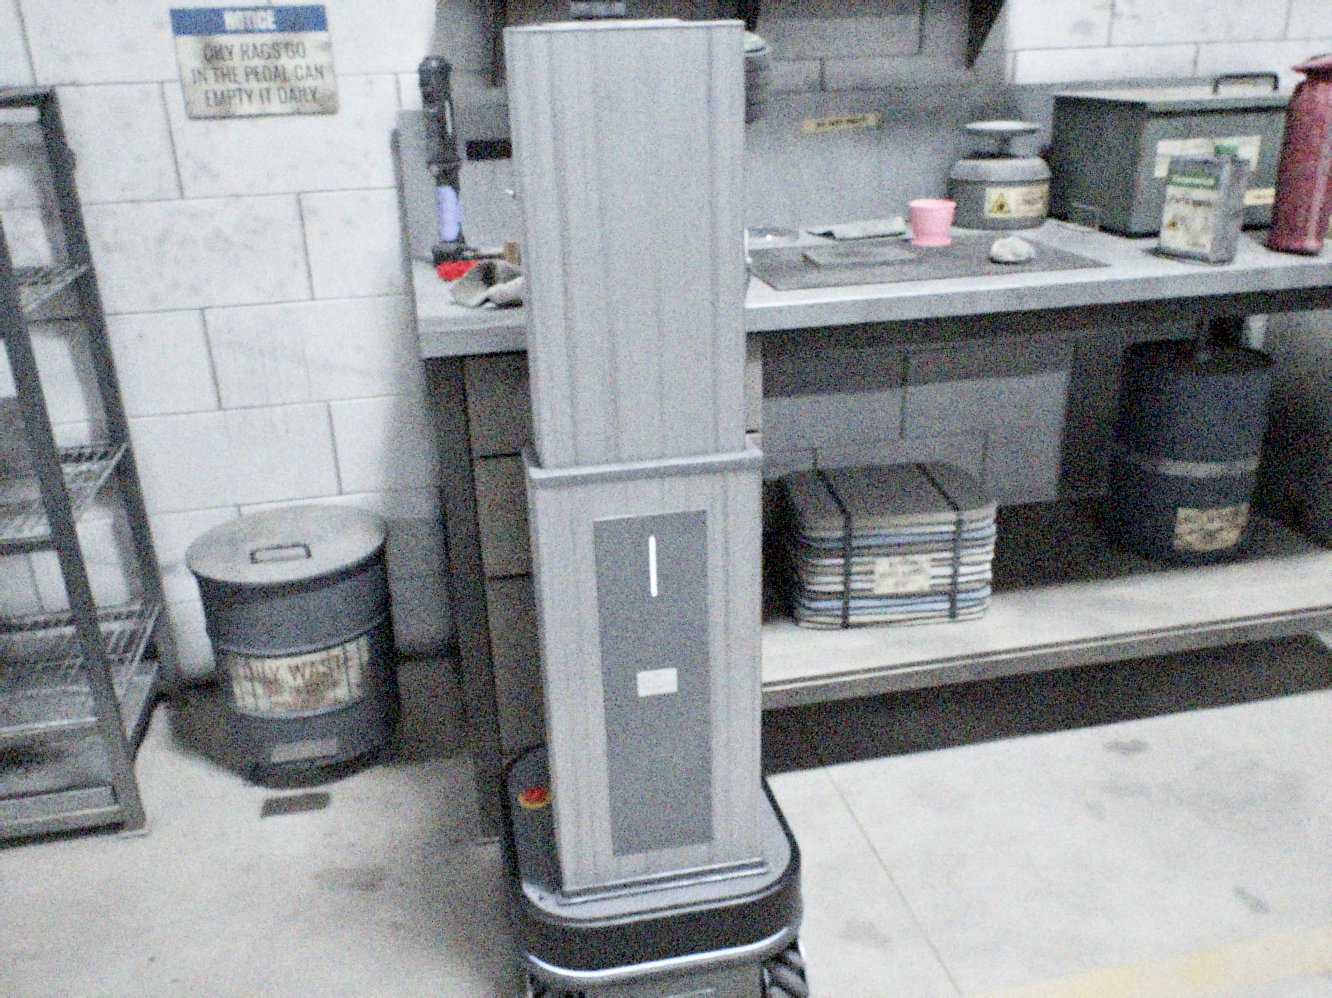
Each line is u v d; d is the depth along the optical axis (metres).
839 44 2.292
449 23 2.135
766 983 1.574
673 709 1.425
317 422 2.352
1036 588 2.310
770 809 1.665
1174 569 2.371
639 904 1.492
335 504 2.271
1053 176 2.344
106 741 1.973
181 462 2.325
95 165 2.100
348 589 2.040
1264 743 2.202
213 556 2.031
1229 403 2.265
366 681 2.124
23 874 1.959
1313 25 2.482
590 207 1.201
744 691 1.439
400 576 2.511
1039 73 2.397
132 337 2.220
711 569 1.367
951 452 2.680
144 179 2.125
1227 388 2.253
